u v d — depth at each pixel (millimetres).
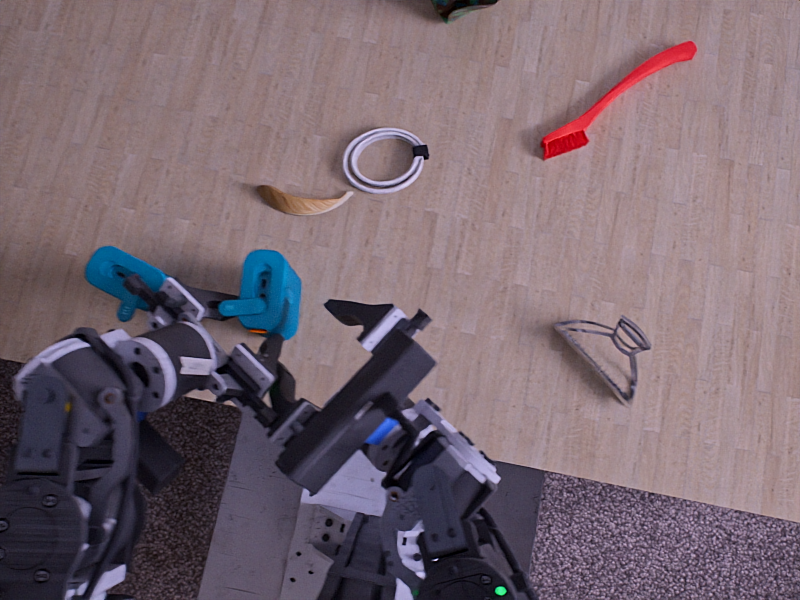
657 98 672
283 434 485
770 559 1279
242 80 676
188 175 656
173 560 1280
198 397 612
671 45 684
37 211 648
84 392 375
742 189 652
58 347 387
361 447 455
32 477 349
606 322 626
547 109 669
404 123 667
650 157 659
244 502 849
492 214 647
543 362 618
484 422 607
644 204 649
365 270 636
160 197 651
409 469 424
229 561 835
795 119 667
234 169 657
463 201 650
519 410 609
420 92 673
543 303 629
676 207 648
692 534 1289
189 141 663
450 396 612
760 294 631
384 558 648
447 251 640
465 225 645
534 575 1274
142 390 419
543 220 646
